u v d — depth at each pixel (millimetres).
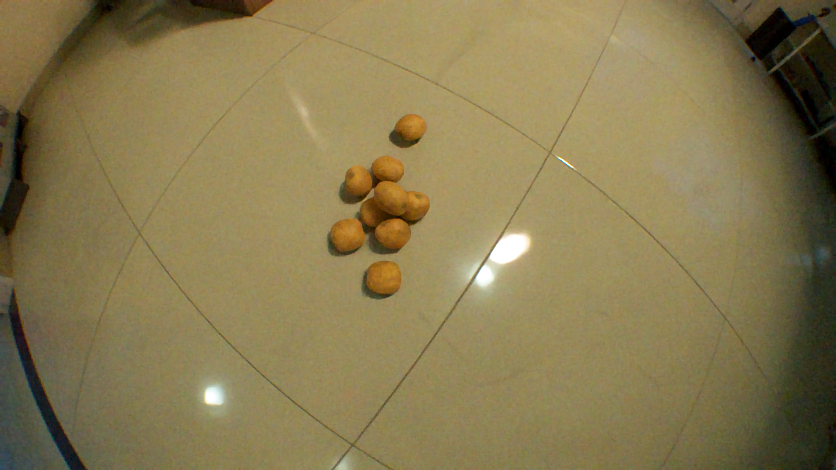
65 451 298
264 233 438
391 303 421
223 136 475
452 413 391
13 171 364
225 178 457
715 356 402
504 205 453
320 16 547
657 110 517
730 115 552
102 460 320
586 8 594
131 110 502
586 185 465
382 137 473
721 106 555
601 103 507
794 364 380
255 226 440
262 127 478
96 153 478
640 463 363
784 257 455
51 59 558
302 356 403
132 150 475
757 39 662
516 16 559
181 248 430
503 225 446
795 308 420
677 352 406
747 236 461
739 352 401
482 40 531
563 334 415
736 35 778
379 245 437
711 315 420
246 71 510
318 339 408
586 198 460
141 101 507
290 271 427
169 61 535
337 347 407
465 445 380
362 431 384
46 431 297
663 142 497
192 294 415
